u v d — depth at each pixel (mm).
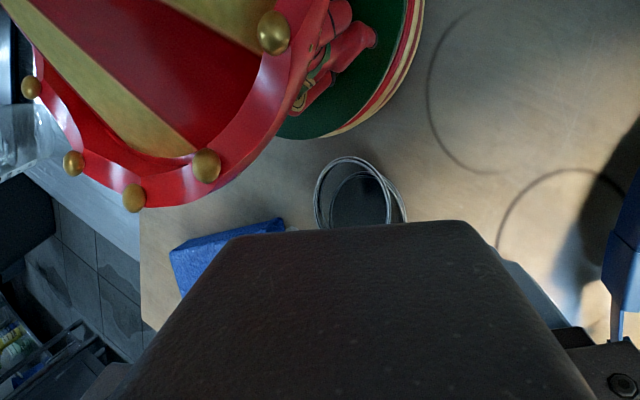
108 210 370
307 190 207
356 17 122
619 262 128
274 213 220
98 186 368
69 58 53
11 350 2036
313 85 98
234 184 227
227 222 238
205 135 69
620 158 140
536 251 164
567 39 138
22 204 1757
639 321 151
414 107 171
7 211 1668
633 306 117
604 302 156
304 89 97
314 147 198
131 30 51
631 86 131
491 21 149
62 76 60
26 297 2539
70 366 1849
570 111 144
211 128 68
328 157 196
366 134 184
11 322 2258
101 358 2185
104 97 61
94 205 380
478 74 156
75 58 53
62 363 1866
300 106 102
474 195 170
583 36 135
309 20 51
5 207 1653
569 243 157
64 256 2063
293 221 216
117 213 365
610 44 131
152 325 304
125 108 63
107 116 68
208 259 223
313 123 139
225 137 61
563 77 142
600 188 146
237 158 61
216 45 56
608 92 136
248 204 227
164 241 269
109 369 56
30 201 1805
